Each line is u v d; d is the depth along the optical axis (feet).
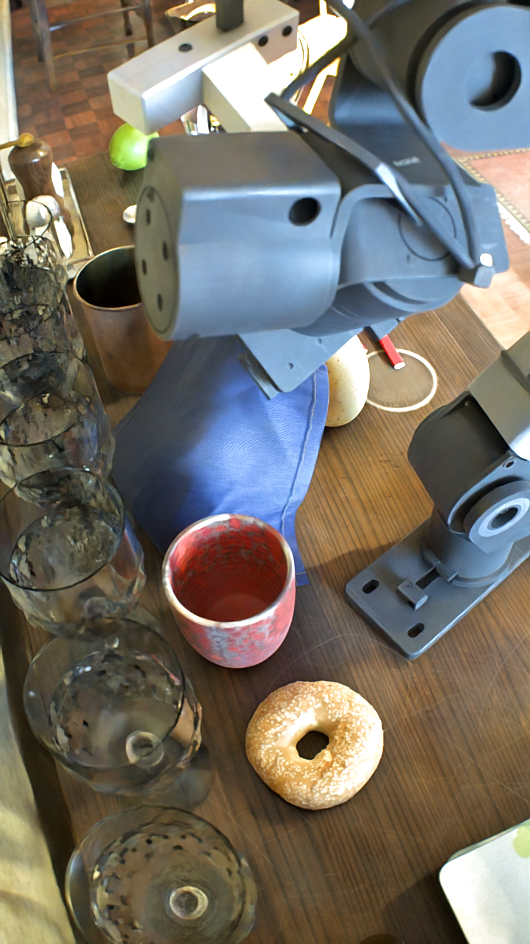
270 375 1.207
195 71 0.943
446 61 0.698
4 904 1.104
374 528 1.923
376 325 1.117
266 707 1.575
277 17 0.979
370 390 2.203
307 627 1.770
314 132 0.836
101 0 11.857
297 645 1.743
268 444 1.696
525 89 0.754
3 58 9.170
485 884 1.280
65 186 2.936
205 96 0.993
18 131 8.699
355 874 1.405
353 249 0.885
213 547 1.674
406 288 0.925
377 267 0.892
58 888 1.459
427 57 0.693
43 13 8.432
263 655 1.610
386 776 1.535
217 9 0.931
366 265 0.887
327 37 6.399
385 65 0.738
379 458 2.055
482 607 1.766
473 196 0.873
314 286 0.871
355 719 1.535
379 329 1.119
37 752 1.808
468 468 1.446
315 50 5.808
